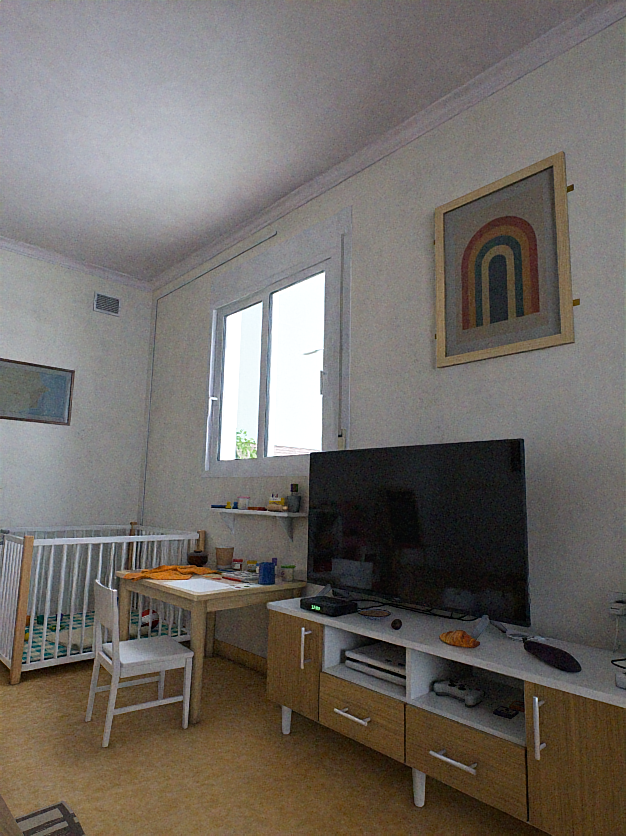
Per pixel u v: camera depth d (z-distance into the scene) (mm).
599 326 1680
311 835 1413
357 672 1804
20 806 1514
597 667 1361
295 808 1534
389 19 1831
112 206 3074
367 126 2363
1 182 2857
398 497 1937
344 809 1534
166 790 1612
